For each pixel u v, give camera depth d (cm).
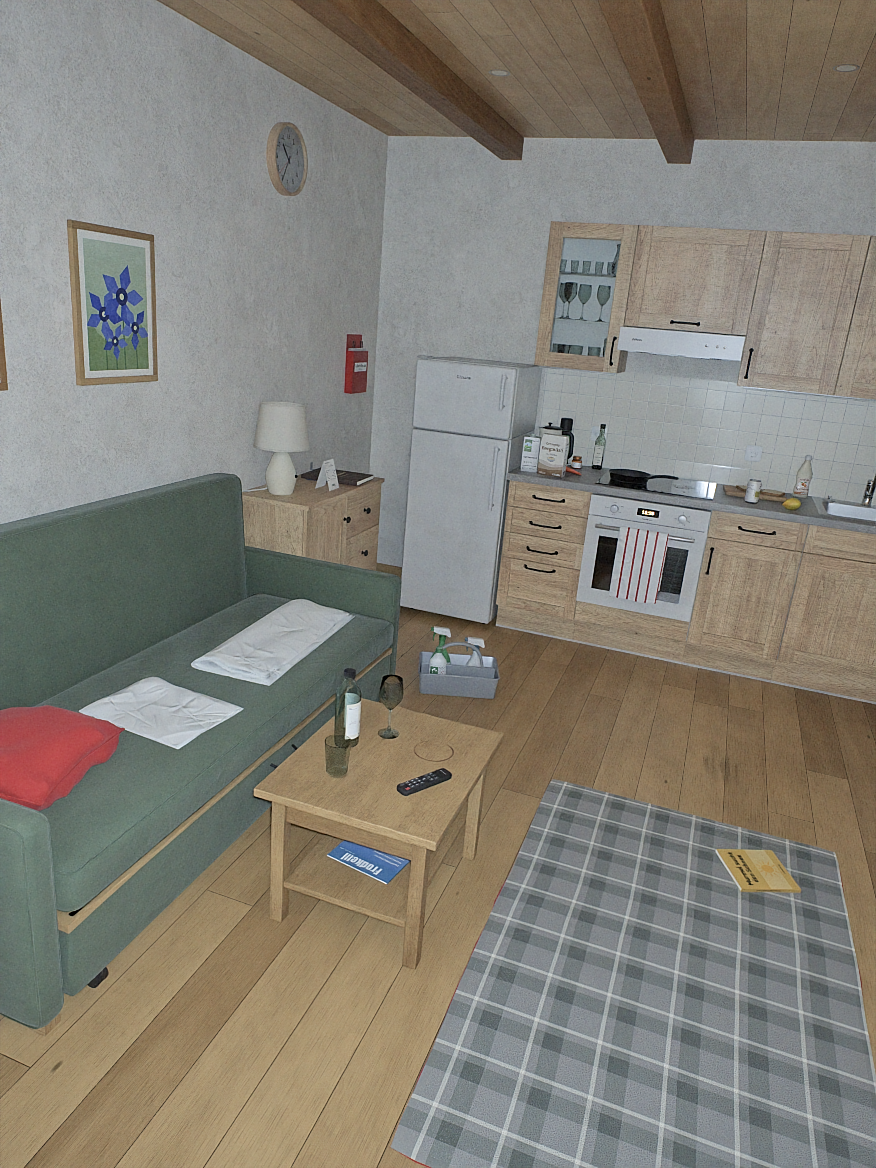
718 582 408.7
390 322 491.1
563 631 451.3
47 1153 161.7
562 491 423.2
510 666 411.0
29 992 177.6
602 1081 187.0
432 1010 202.8
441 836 200.2
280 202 372.8
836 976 224.5
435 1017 200.9
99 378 284.5
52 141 250.7
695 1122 179.1
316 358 431.1
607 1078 187.8
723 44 275.3
